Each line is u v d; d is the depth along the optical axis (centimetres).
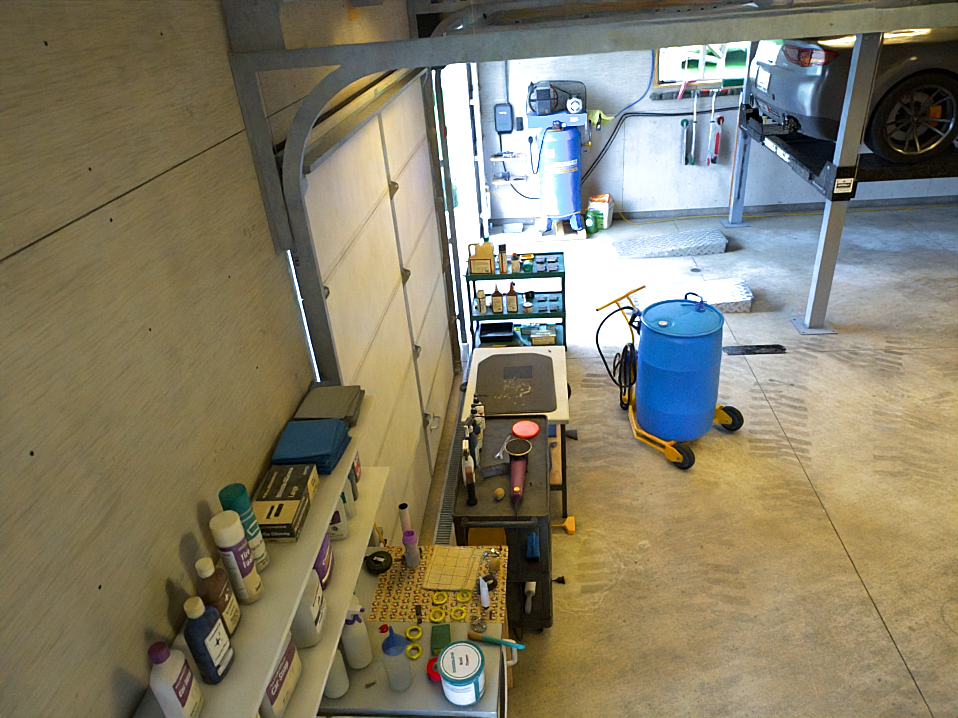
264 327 204.8
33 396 113.1
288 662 170.1
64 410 120.2
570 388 492.1
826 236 539.8
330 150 238.2
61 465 119.1
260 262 203.3
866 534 376.0
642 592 353.7
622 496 418.4
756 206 846.5
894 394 489.1
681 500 411.2
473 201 824.2
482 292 541.8
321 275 241.7
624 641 329.0
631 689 307.0
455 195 890.5
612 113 804.6
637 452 454.7
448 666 210.0
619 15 463.8
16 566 108.6
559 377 405.2
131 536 138.1
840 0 451.8
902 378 506.0
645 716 295.6
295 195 208.9
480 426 338.3
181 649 149.4
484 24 513.2
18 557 109.0
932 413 466.2
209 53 176.0
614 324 618.3
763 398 497.7
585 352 577.8
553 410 374.4
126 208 139.5
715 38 178.0
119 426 135.2
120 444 135.4
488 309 558.0
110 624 130.9
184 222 161.5
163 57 154.7
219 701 137.6
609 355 570.1
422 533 404.2
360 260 292.1
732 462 438.1
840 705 292.9
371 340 305.8
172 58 158.4
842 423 464.4
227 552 150.6
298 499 180.0
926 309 596.1
